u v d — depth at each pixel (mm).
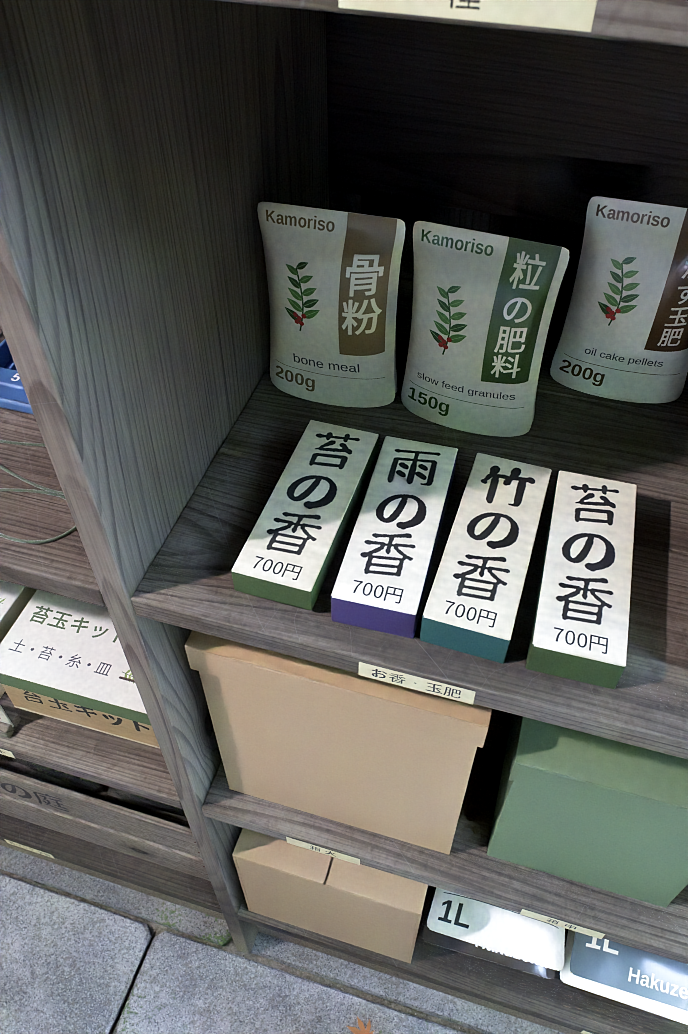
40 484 615
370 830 787
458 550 534
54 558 566
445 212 793
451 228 556
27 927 1240
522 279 553
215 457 634
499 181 724
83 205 397
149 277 476
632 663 509
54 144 365
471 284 563
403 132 717
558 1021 987
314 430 614
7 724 849
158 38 429
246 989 1184
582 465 629
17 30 327
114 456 482
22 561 565
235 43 517
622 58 627
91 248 412
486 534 544
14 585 882
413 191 754
